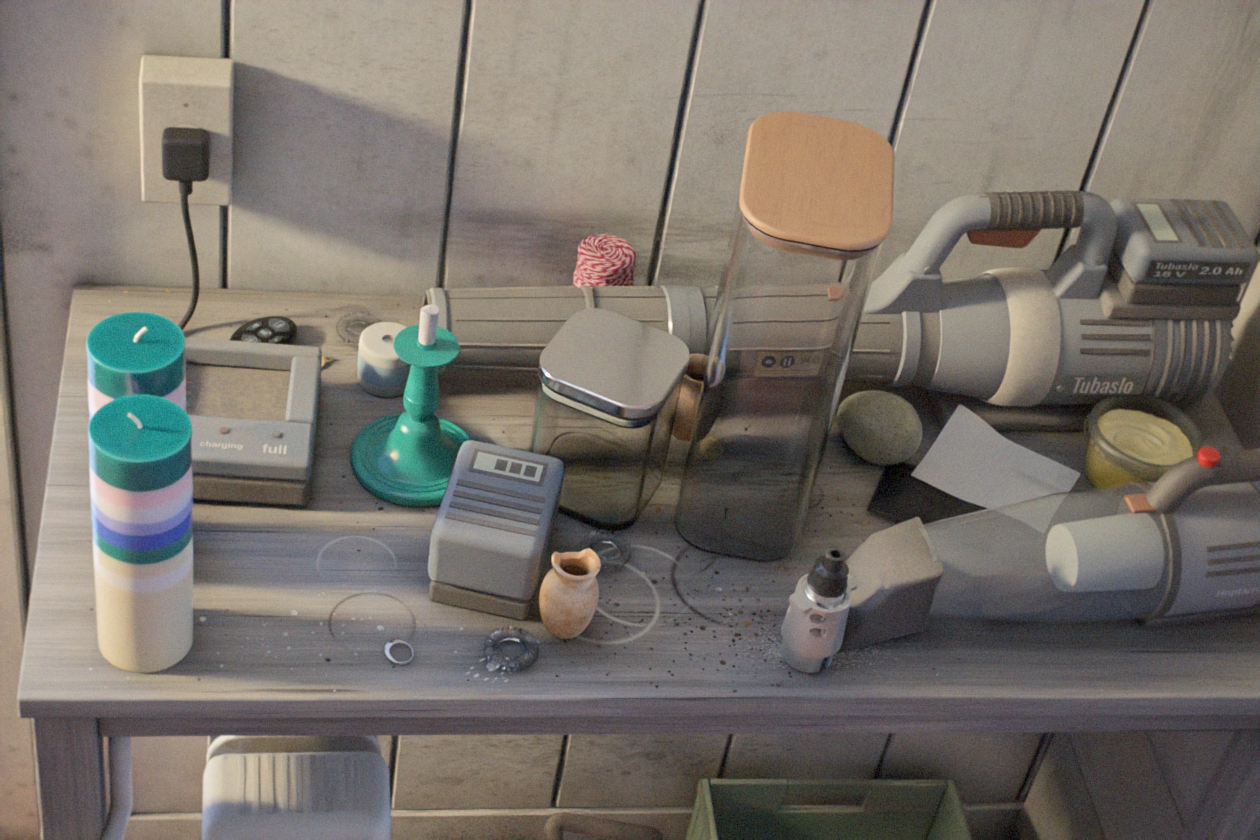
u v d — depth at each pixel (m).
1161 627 1.554
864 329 1.625
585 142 1.652
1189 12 1.640
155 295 1.684
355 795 1.544
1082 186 1.757
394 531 1.514
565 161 1.663
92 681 1.364
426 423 1.538
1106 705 1.495
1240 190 1.772
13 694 1.977
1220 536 1.498
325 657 1.410
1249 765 1.615
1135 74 1.675
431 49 1.576
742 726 1.503
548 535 1.451
